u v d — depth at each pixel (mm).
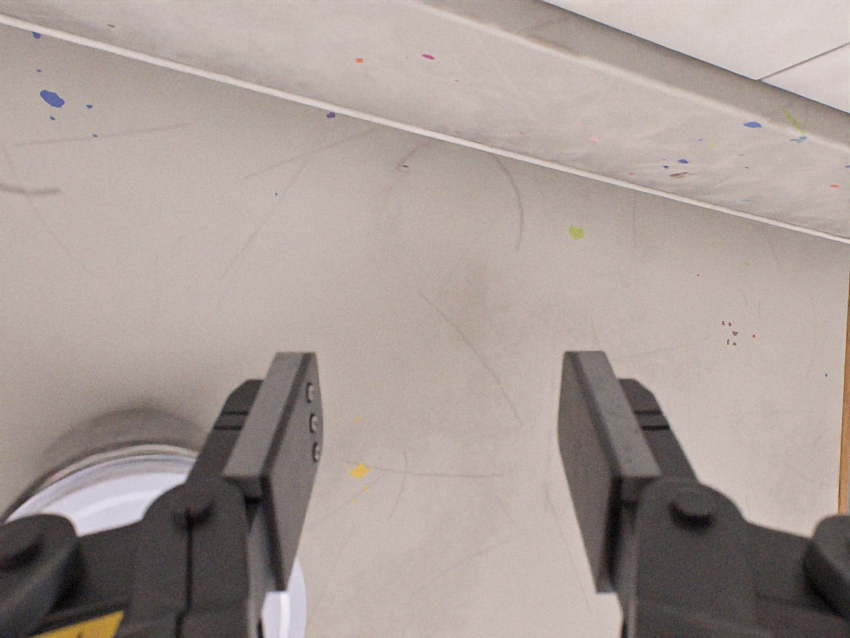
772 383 415
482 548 328
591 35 240
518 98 274
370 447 306
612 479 90
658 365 378
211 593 72
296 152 296
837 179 334
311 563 293
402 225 316
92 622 78
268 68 271
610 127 295
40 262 254
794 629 77
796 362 425
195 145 278
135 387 266
